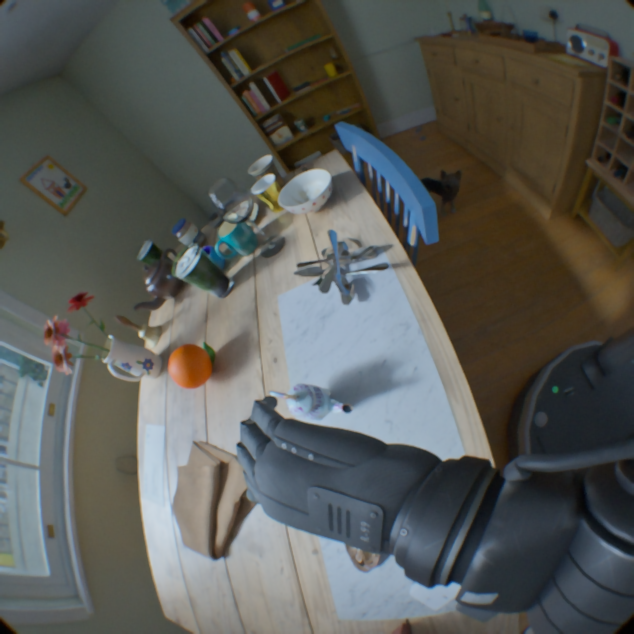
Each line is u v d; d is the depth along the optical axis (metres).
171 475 0.455
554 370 0.566
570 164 0.634
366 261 0.474
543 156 0.772
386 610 0.182
